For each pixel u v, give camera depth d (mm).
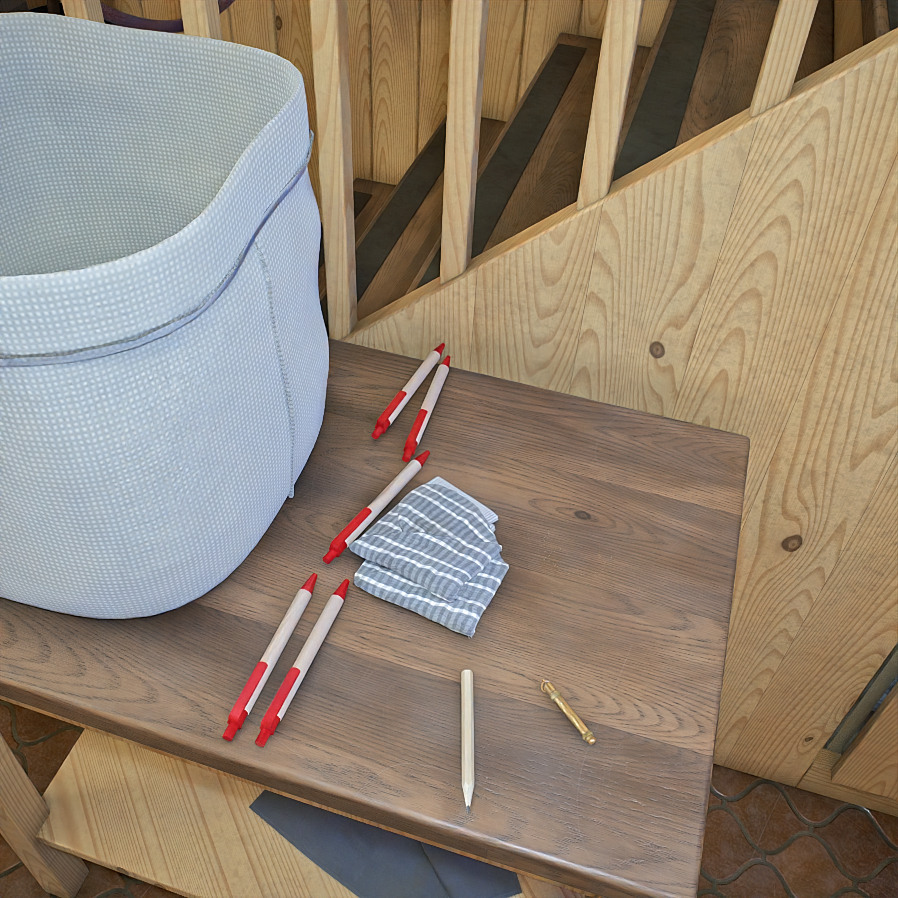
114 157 750
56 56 683
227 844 993
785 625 1031
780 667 1084
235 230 532
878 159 659
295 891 962
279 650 641
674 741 613
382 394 840
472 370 914
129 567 590
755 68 1116
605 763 600
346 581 685
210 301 525
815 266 730
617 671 649
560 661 653
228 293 548
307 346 693
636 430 821
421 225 1516
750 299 768
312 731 608
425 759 597
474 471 778
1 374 481
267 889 963
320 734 606
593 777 593
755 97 661
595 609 685
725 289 768
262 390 618
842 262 721
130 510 562
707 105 1037
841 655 1037
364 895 961
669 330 813
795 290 749
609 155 724
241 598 679
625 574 709
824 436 839
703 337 807
